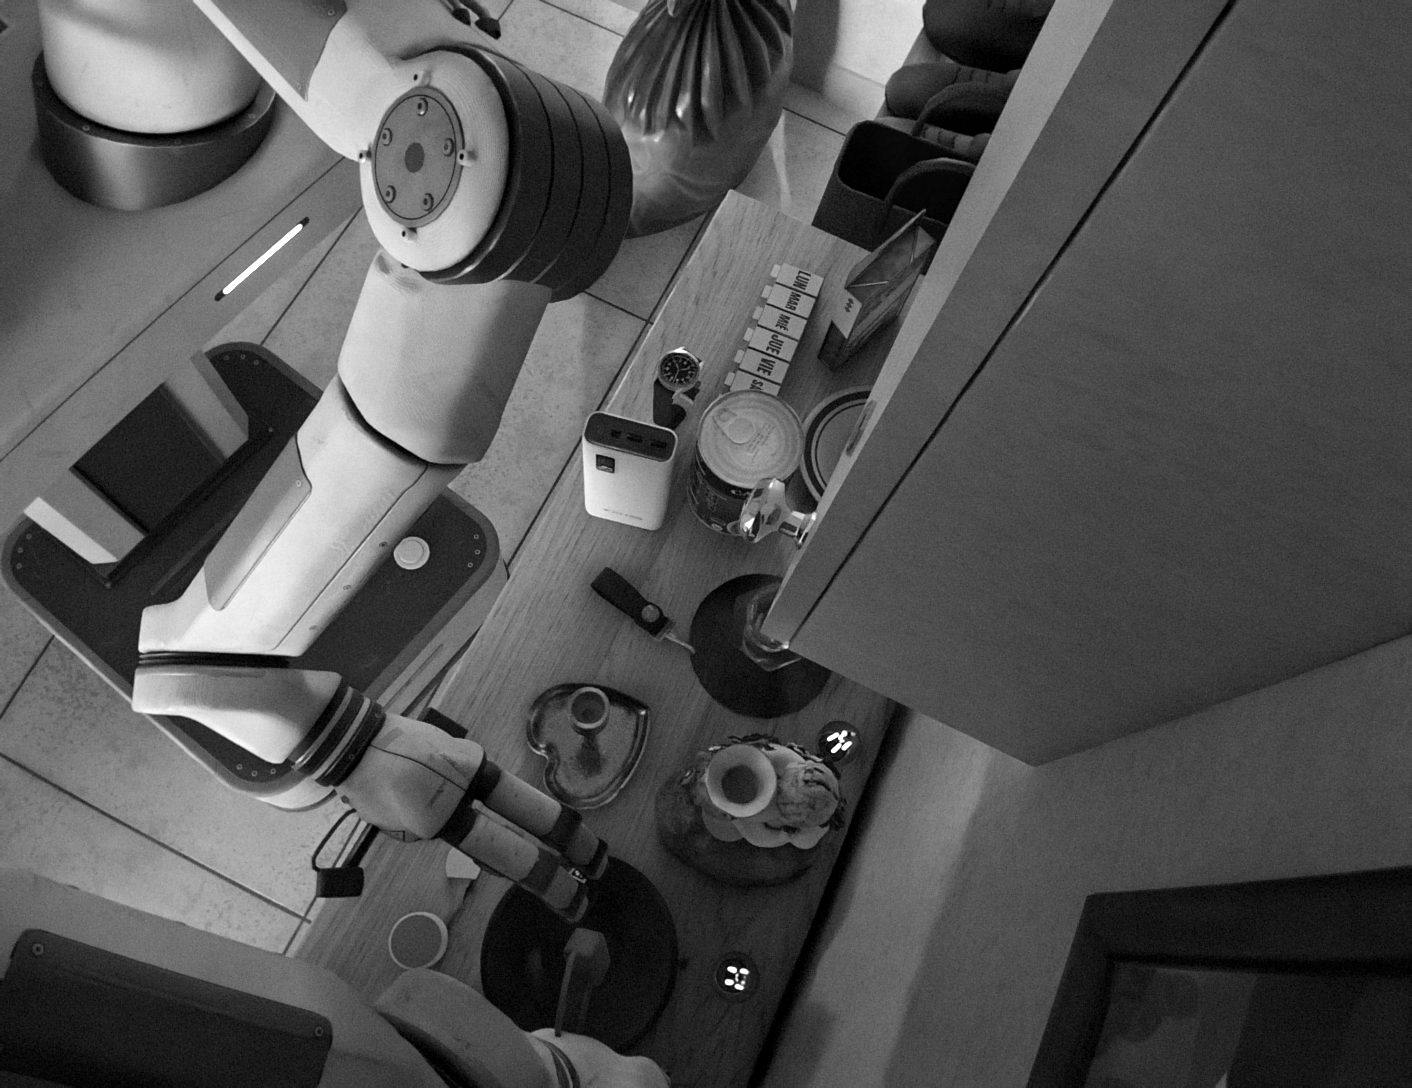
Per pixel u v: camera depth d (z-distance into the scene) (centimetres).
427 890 81.5
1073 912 41.2
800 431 85.7
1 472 71.6
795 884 84.4
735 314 101.5
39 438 72.8
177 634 61.1
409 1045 39.9
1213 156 18.1
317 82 49.7
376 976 79.1
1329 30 15.2
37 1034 30.4
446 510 152.5
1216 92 17.0
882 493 34.4
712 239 104.1
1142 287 21.5
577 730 75.3
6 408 70.9
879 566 39.3
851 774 87.7
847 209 117.1
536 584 90.5
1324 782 29.1
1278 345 21.3
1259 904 25.5
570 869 76.5
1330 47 15.5
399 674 145.0
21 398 71.3
